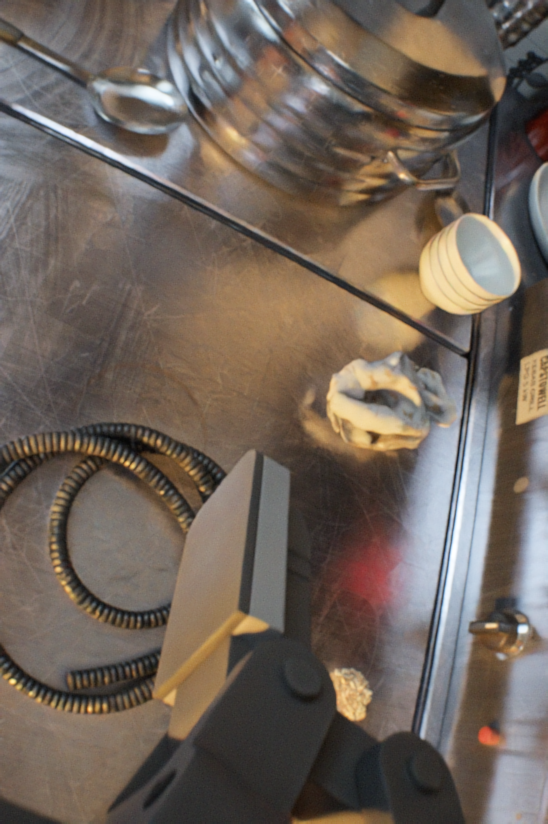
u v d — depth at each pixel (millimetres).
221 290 622
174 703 83
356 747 77
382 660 600
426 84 564
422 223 786
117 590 503
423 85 563
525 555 651
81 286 555
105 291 565
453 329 762
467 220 703
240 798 52
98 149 600
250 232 665
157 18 676
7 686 444
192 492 555
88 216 575
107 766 461
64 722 456
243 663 72
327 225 709
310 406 636
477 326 842
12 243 534
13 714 440
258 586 83
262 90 584
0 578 463
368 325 699
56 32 608
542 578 619
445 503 687
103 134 604
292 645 77
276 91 575
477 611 677
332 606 590
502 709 590
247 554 87
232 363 607
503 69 654
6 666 434
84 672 461
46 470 501
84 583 493
